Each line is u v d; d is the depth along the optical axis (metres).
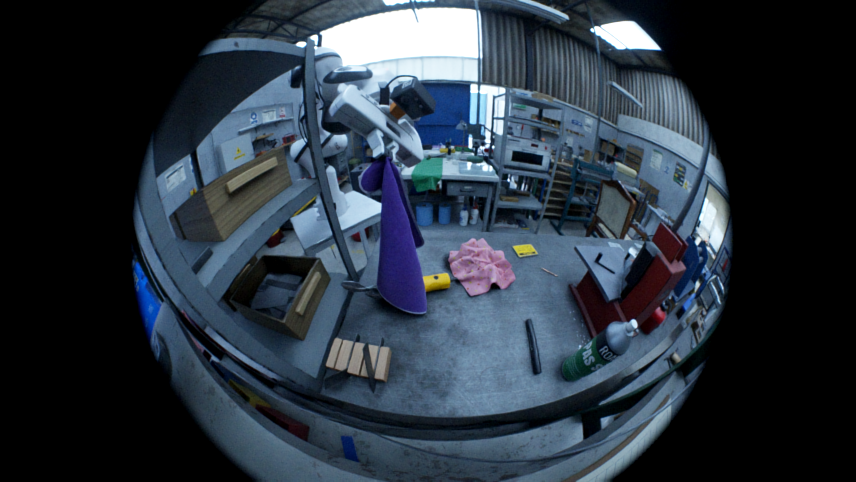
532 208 1.776
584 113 2.889
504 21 1.796
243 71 0.094
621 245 0.616
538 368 0.280
